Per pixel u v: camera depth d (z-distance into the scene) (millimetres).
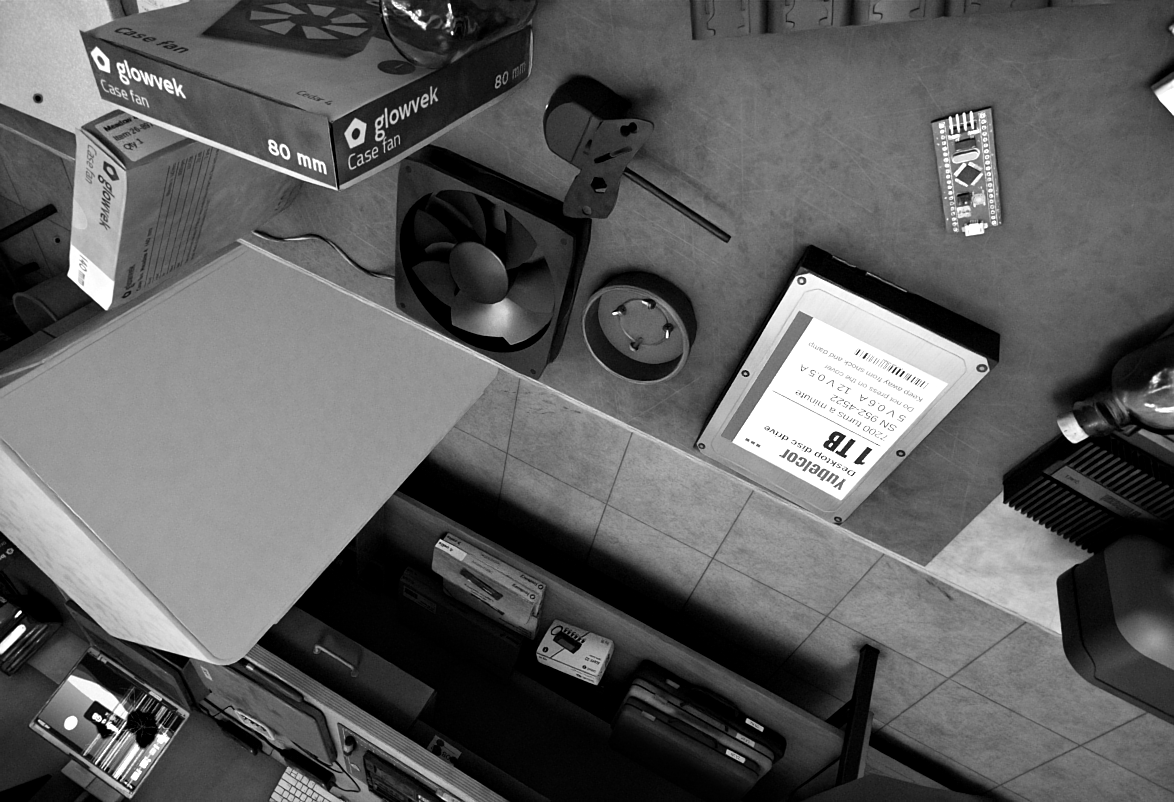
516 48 348
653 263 410
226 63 275
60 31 500
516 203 401
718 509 1659
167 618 1035
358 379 1341
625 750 1791
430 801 1378
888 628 1644
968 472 400
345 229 509
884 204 334
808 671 1880
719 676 1644
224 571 1107
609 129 324
